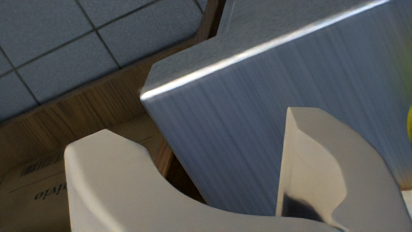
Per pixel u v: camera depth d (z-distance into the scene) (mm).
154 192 212
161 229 197
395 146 379
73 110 1104
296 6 378
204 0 1328
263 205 411
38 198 1027
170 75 386
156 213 203
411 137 335
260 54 362
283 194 282
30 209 1010
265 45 360
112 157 235
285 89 370
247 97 376
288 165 271
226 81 372
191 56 394
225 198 412
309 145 246
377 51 352
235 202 413
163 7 1347
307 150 248
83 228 224
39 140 1144
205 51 389
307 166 250
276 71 365
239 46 372
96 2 1359
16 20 1401
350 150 235
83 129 1120
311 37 353
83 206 216
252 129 385
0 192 1117
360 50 353
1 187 1131
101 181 220
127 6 1355
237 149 393
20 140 1149
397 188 216
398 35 346
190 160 401
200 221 201
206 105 381
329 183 236
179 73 382
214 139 392
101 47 1409
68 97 1094
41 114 1116
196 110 384
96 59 1425
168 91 380
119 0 1351
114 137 249
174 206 206
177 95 380
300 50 357
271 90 371
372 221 203
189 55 396
